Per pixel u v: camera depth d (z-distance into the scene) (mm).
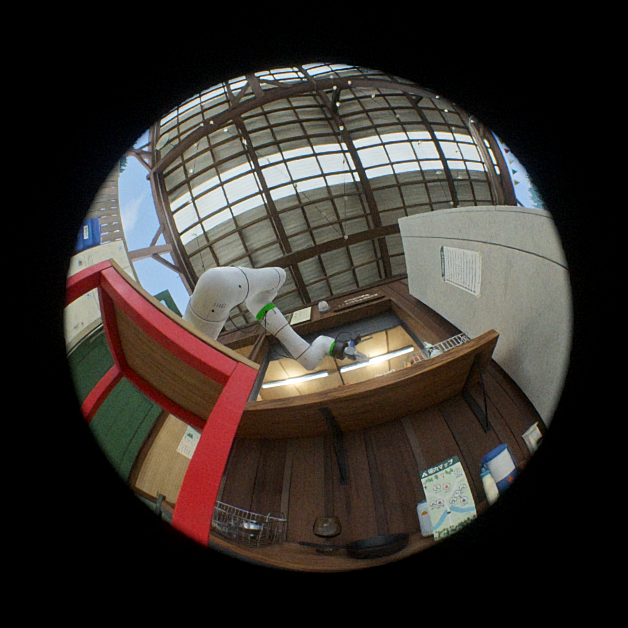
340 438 540
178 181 1515
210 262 2306
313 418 498
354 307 1549
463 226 457
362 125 1606
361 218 2634
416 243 904
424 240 802
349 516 260
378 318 1487
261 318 776
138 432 592
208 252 2236
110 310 180
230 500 338
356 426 538
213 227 2102
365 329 1453
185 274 1948
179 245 1849
